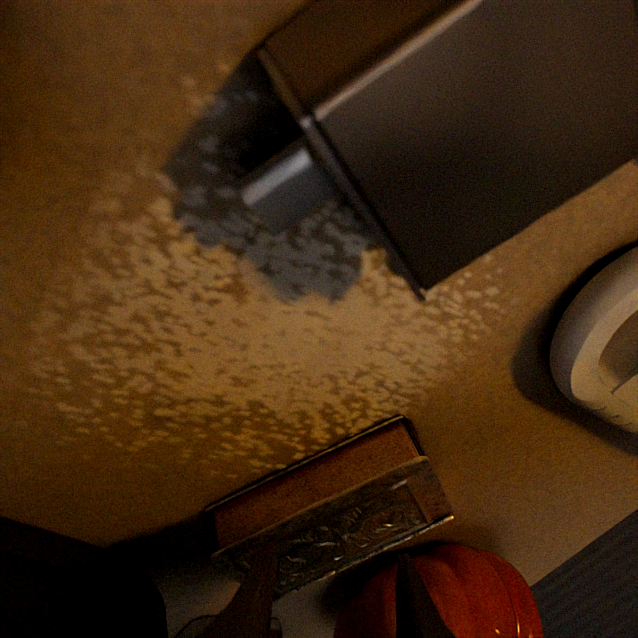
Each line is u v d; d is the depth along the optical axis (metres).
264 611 0.146
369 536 0.192
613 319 0.160
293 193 0.106
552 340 0.174
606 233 0.159
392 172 0.093
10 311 0.127
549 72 0.089
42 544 0.169
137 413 0.155
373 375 0.170
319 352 0.158
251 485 0.187
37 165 0.109
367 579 0.254
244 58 0.107
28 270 0.122
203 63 0.105
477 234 0.106
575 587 0.453
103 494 0.173
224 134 0.114
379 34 0.083
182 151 0.114
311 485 0.181
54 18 0.095
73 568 0.173
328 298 0.147
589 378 0.175
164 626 0.188
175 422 0.162
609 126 0.098
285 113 0.115
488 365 0.182
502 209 0.104
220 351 0.149
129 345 0.141
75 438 0.156
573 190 0.105
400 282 0.150
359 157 0.090
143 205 0.119
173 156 0.115
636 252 0.157
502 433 0.208
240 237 0.130
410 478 0.176
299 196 0.106
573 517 0.268
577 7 0.084
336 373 0.165
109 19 0.097
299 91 0.086
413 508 0.188
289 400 0.168
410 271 0.109
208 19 0.101
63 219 0.117
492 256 0.153
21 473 0.159
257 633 0.138
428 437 0.198
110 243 0.123
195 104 0.110
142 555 0.198
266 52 0.101
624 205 0.154
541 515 0.258
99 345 0.139
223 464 0.179
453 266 0.109
